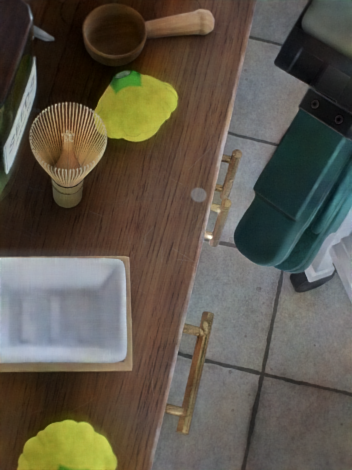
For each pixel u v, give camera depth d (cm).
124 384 94.5
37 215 99.5
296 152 53.3
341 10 50.1
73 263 92.9
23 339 92.5
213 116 104.9
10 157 94.8
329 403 178.7
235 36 108.5
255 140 195.4
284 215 53.6
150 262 98.9
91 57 106.2
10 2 89.0
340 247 166.8
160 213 100.7
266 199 54.0
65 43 106.5
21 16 88.6
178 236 100.0
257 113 197.5
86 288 94.8
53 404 93.2
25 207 99.7
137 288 97.8
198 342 108.0
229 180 139.6
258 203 54.5
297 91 200.0
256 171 193.1
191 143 103.6
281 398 178.3
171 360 95.7
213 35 108.3
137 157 102.6
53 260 92.7
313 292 185.7
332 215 55.3
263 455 174.5
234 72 107.0
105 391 94.1
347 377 180.6
